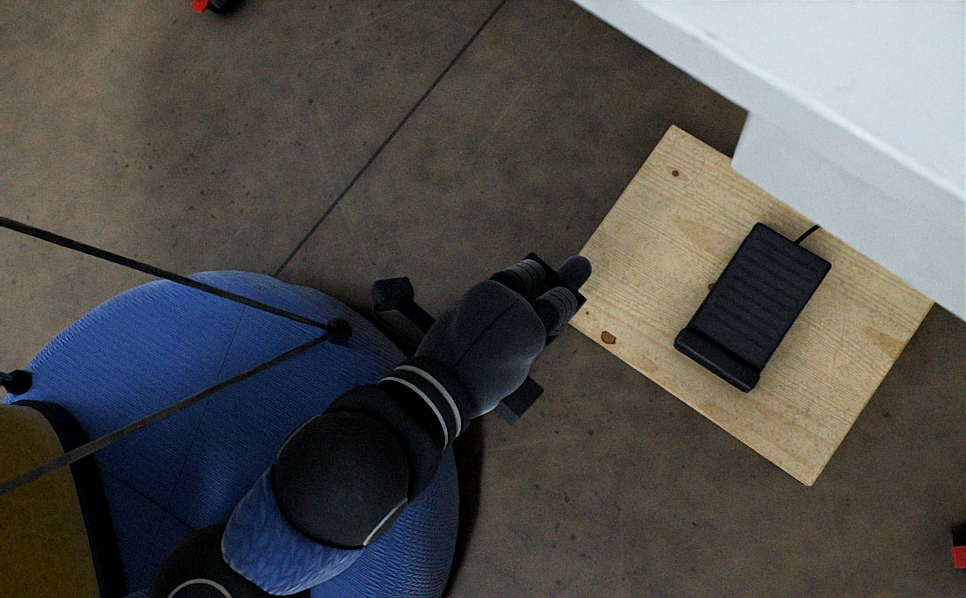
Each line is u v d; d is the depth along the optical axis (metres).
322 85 1.118
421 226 1.047
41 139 1.176
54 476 0.792
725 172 0.903
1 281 1.134
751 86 0.254
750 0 0.250
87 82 1.185
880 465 0.893
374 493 0.430
